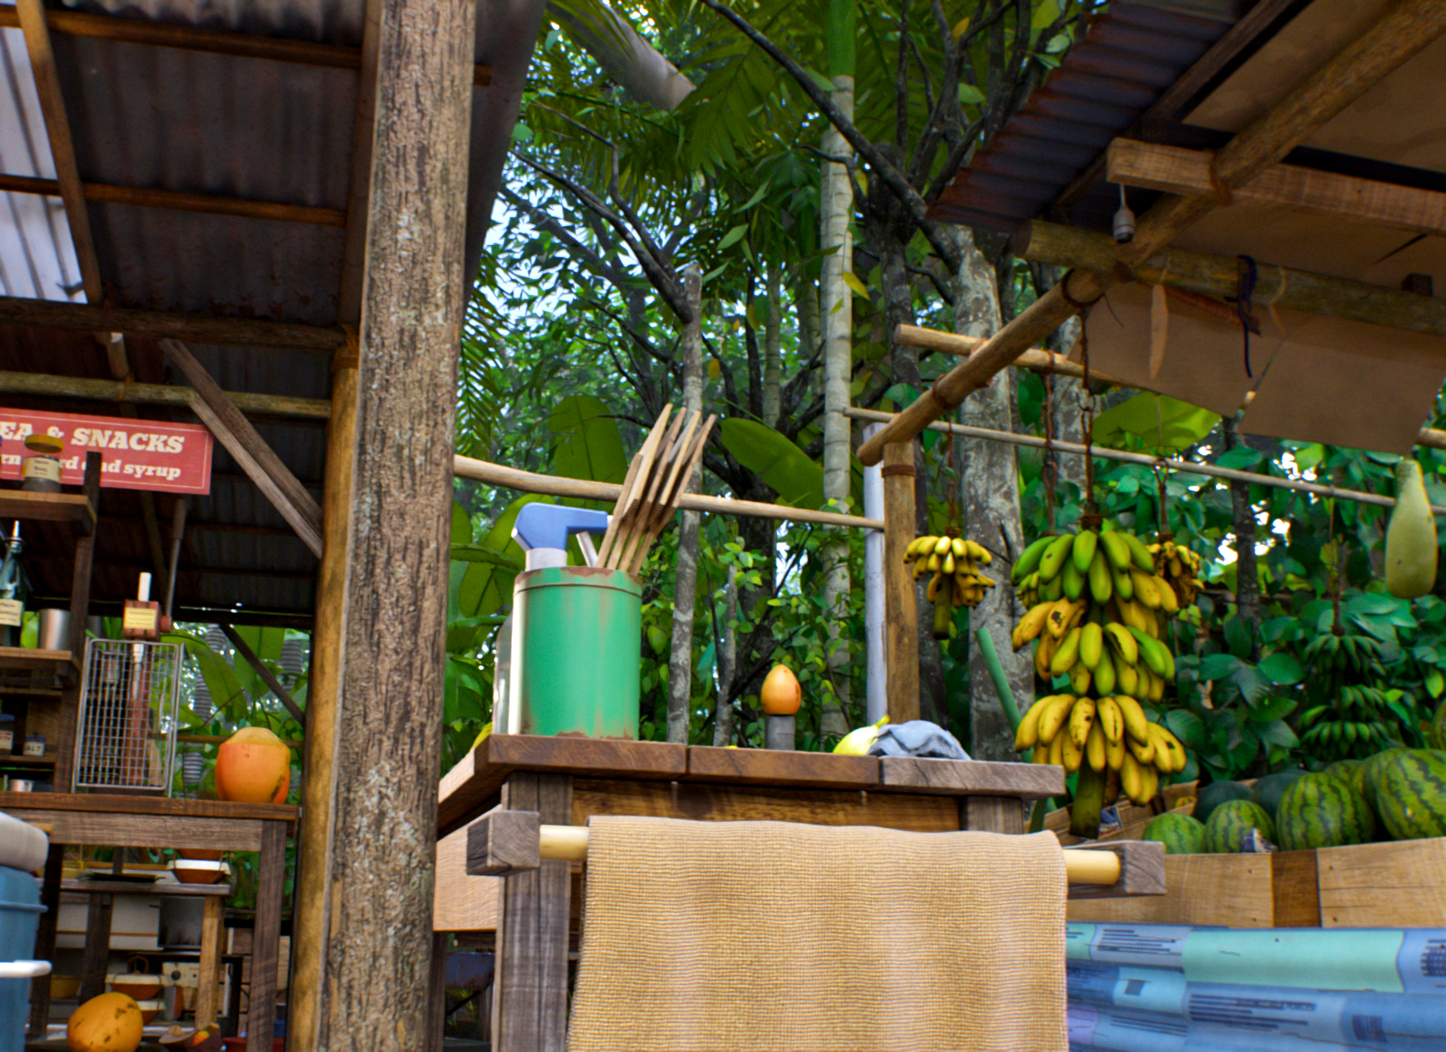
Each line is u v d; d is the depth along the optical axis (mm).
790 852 947
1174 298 3337
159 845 2921
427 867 1101
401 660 1110
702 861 935
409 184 1185
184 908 6488
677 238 16363
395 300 1167
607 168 12713
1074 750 3084
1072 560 3154
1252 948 2553
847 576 6936
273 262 3698
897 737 1160
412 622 1118
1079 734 3049
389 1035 1058
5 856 1340
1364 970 2284
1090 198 3221
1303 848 2507
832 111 5442
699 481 5489
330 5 2806
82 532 3521
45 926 3382
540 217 16817
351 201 3291
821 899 942
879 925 938
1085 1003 3076
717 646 6383
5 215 3534
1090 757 3077
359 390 1176
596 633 1094
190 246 3650
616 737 1087
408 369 1155
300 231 3576
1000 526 4948
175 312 3749
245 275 3759
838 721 6778
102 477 4748
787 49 8298
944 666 5240
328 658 3628
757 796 1102
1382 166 2994
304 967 3483
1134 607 3141
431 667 1124
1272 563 6020
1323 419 3520
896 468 4281
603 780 1086
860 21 7873
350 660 1121
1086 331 3424
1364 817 2497
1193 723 5319
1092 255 3160
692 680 10764
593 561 1280
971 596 3846
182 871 4713
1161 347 3168
